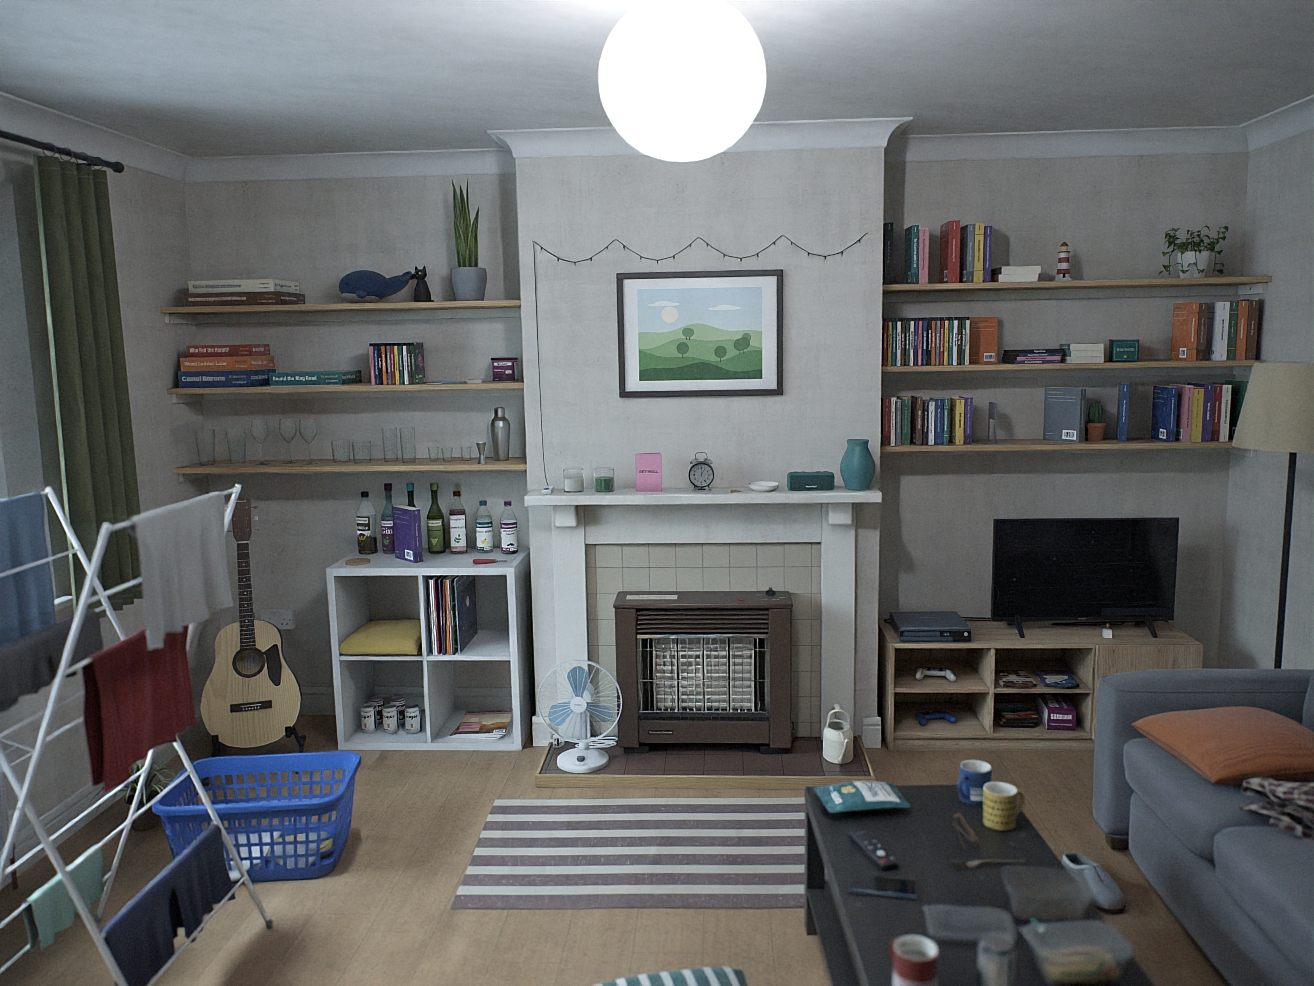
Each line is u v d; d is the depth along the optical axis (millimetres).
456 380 4419
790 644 3922
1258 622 4060
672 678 4076
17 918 3032
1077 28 2685
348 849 3410
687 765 3922
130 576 3606
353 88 3169
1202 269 3986
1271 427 3302
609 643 4172
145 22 2492
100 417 3443
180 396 4281
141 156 4007
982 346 4198
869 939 2126
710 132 2103
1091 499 4332
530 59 2882
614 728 4223
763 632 3954
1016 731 4110
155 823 3588
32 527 2717
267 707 4081
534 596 4176
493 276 4345
